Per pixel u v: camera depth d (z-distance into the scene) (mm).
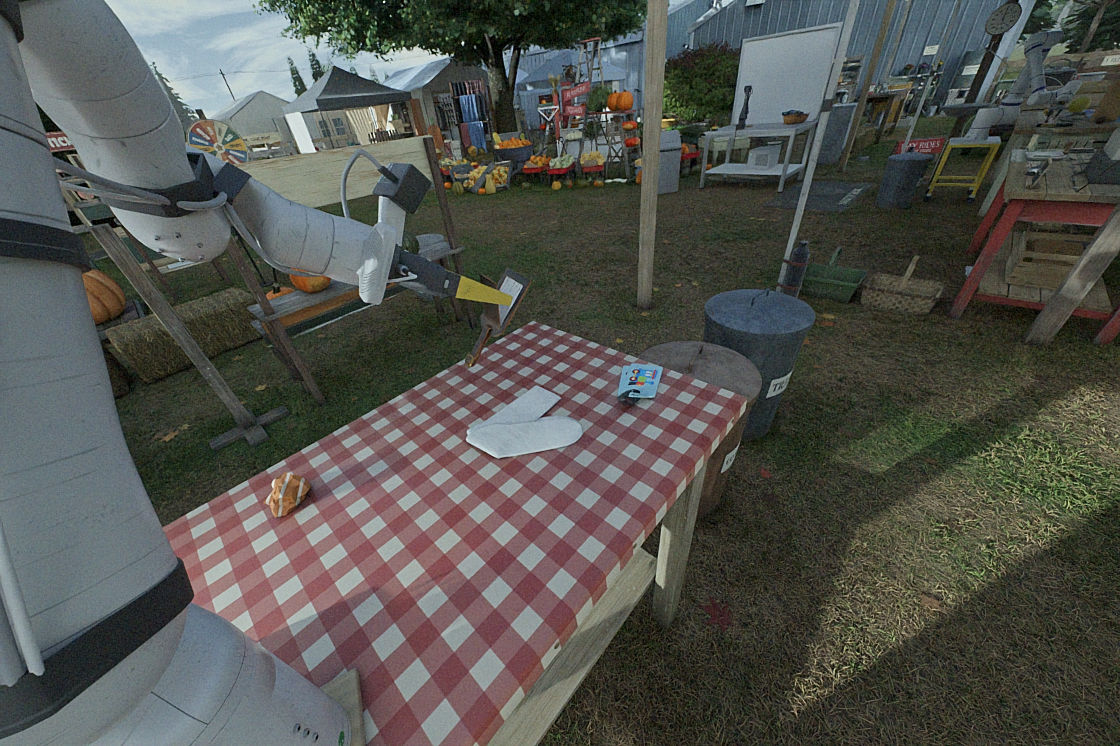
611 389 790
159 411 2515
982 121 4115
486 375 876
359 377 2625
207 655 253
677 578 1044
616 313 3030
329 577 519
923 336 2370
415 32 8456
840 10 11965
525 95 22098
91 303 3399
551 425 711
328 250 426
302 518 602
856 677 1087
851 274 2912
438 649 436
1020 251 2385
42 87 238
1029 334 2188
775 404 1722
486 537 545
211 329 2992
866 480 1596
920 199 4689
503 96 11341
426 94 13337
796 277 2792
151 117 277
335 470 679
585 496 584
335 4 9500
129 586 186
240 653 266
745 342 1515
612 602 1076
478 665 420
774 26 13147
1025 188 2096
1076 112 3644
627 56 17378
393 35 10338
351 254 441
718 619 1235
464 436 718
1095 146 3380
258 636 466
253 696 268
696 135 9425
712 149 7807
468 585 492
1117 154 1960
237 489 665
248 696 264
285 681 303
